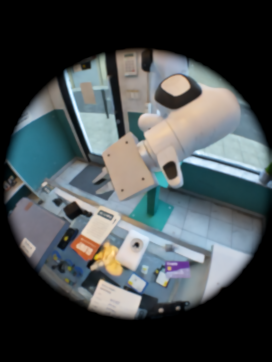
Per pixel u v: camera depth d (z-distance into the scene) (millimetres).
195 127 183
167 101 207
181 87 191
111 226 489
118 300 326
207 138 188
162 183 833
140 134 1383
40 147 1685
